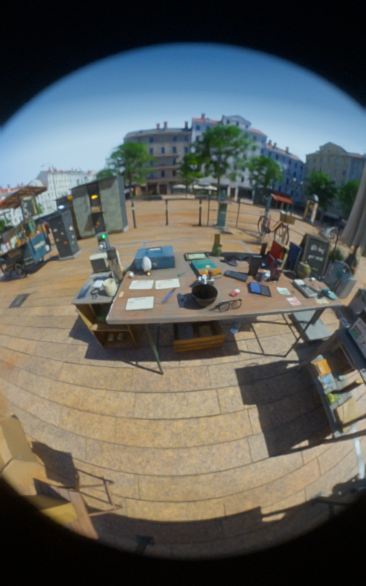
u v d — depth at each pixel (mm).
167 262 902
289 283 865
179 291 757
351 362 1031
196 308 668
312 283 893
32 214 1802
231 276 863
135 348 1288
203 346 1284
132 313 632
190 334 1309
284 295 764
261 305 694
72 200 3093
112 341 1283
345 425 476
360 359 525
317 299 750
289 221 2940
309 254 1692
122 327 1095
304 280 914
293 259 936
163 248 967
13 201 1426
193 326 1516
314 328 1415
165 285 791
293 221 2929
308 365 975
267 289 794
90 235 4075
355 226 673
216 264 994
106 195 3308
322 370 902
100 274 1110
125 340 1305
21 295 1812
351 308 1631
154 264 891
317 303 720
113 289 872
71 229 2614
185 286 791
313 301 733
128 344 1275
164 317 622
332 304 718
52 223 2203
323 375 879
